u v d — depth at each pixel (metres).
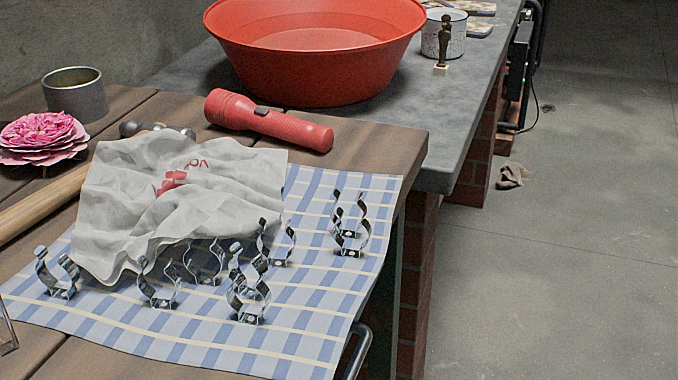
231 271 0.500
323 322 0.517
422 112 1.068
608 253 1.907
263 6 1.258
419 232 1.021
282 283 0.558
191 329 0.512
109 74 1.105
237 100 0.778
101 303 0.539
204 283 0.558
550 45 3.361
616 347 1.596
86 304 0.538
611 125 2.595
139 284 0.524
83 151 0.761
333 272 0.569
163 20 1.225
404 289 1.092
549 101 2.791
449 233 1.998
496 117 1.997
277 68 1.017
